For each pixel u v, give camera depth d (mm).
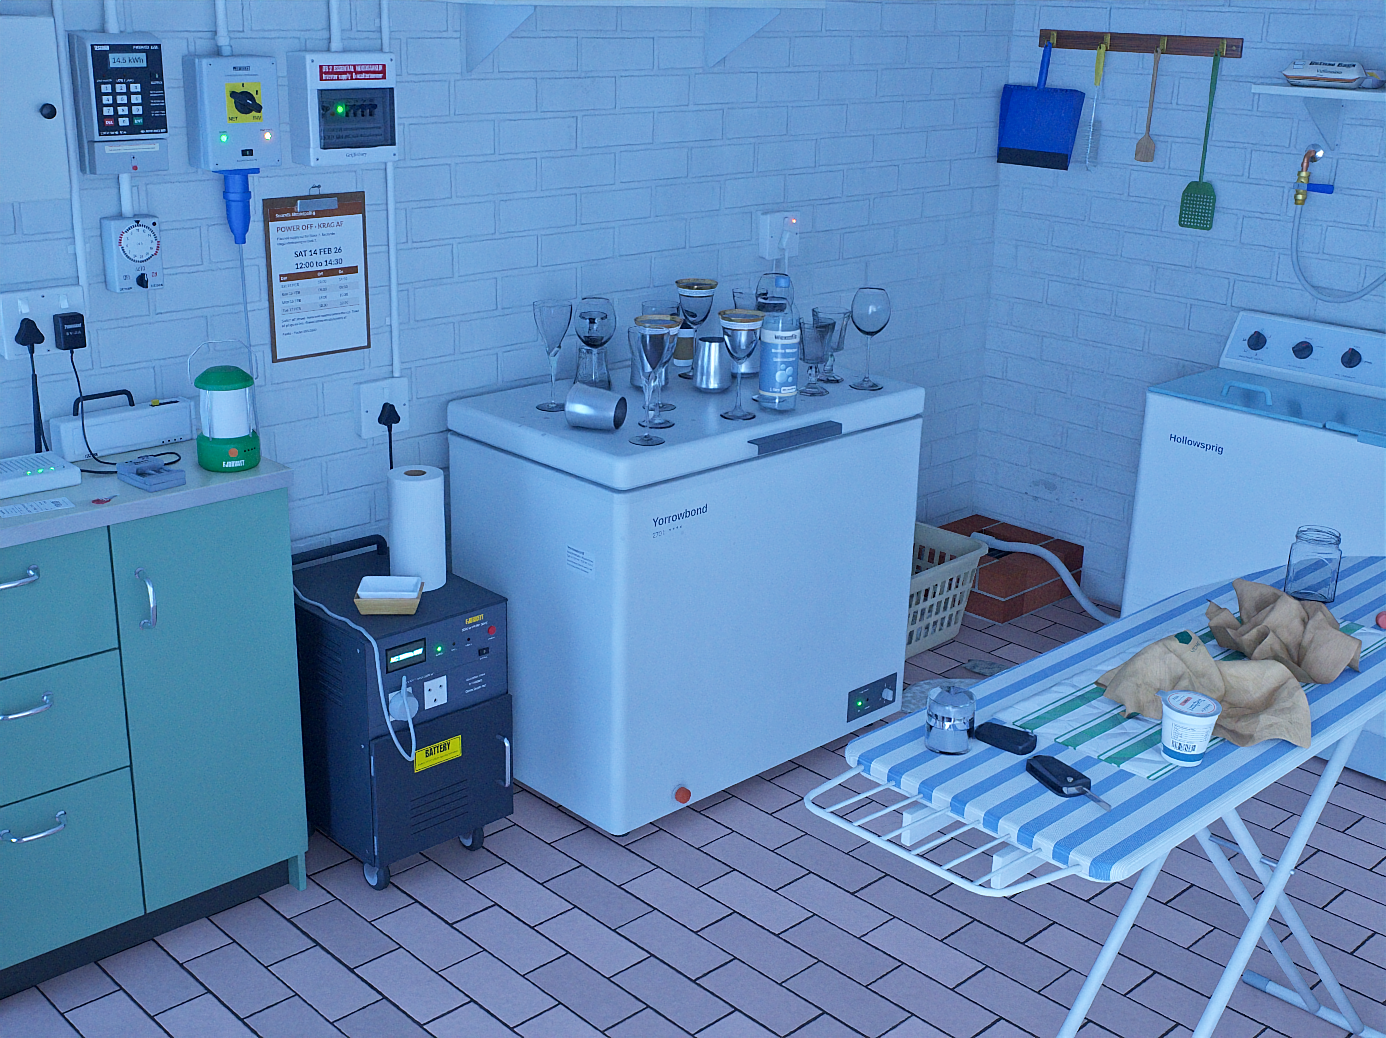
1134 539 4052
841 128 4204
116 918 2867
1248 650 2118
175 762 2873
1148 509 4004
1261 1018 2854
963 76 4506
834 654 3683
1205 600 2373
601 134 3643
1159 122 4341
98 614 2697
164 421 2979
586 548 3187
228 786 2965
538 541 3299
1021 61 4613
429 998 2847
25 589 2596
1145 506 4008
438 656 3056
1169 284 4418
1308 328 4054
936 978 2944
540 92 3495
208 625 2850
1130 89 4383
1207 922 3145
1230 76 4170
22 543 2560
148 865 2887
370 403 3345
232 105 2912
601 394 3220
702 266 3973
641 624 3205
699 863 3307
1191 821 1740
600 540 3149
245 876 3114
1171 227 4379
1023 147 4601
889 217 4432
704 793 3478
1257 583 2240
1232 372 4117
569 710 3342
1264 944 3077
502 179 3481
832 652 3676
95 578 2677
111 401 2982
